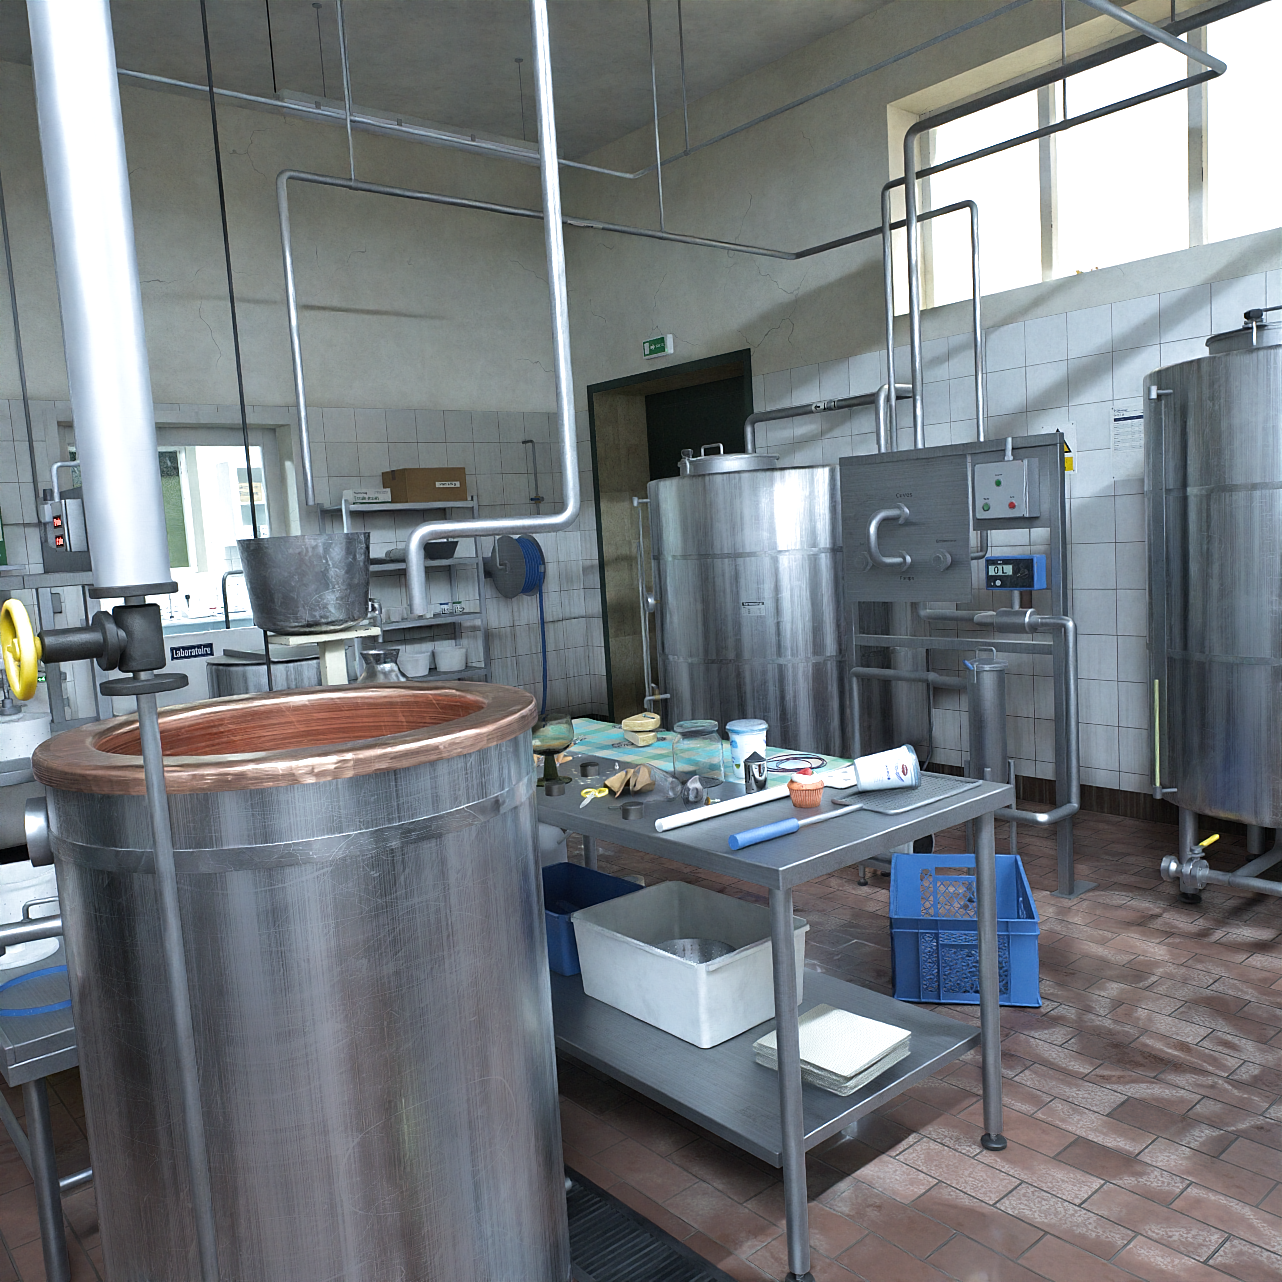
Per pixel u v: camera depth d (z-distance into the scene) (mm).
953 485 4008
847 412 5691
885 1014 2491
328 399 6353
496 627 7156
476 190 6928
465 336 6920
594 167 4741
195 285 5849
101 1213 1566
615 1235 2175
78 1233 2276
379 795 1428
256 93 5792
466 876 1522
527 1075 1645
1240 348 3300
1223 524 3332
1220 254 4235
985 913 2315
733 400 6945
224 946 1391
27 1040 1984
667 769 2646
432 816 1473
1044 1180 2250
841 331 5661
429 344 6759
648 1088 2245
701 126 6247
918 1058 2281
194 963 1396
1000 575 3825
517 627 7262
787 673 4571
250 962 1394
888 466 4217
